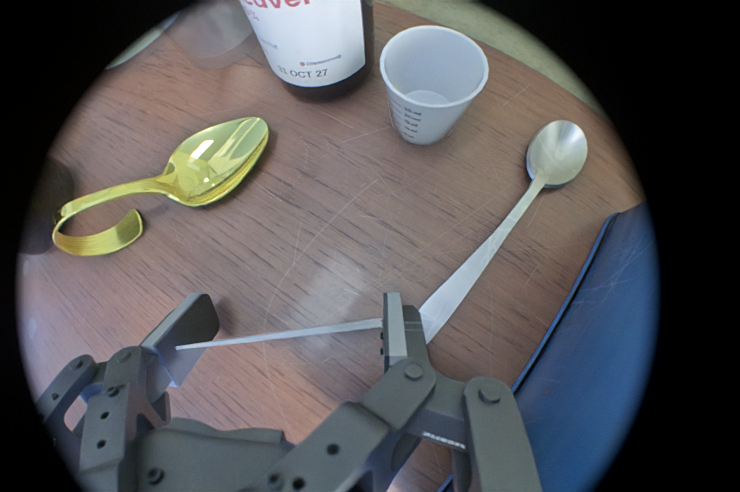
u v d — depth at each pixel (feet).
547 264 0.394
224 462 0.190
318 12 0.293
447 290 0.396
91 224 0.518
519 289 0.398
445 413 0.223
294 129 0.467
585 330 0.310
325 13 0.297
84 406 0.490
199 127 0.496
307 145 0.461
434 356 0.408
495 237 0.380
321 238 0.445
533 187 0.373
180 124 0.503
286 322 0.443
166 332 0.327
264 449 0.197
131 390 0.233
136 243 0.496
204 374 0.457
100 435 0.188
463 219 0.417
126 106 0.532
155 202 0.496
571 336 0.330
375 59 0.457
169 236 0.486
